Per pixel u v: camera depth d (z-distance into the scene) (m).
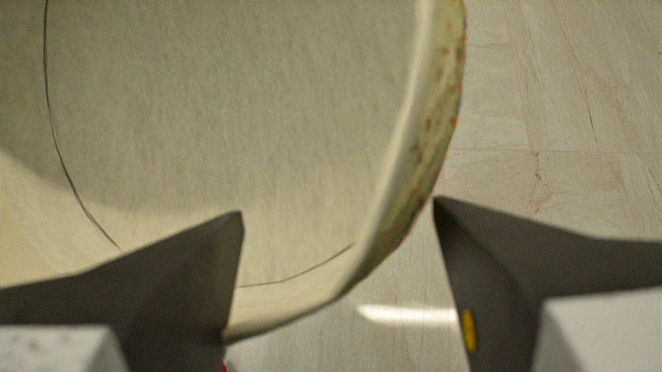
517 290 0.052
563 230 0.068
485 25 0.528
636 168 0.413
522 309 0.050
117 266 0.070
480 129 0.455
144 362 0.053
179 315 0.066
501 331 0.058
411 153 0.074
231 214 0.104
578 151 0.430
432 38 0.068
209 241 0.083
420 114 0.070
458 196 0.421
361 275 0.081
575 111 0.453
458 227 0.081
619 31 0.503
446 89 0.082
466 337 0.078
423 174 0.087
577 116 0.450
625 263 0.052
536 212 0.404
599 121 0.444
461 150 0.446
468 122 0.461
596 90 0.464
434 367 0.350
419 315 0.371
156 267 0.068
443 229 0.095
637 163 0.415
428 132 0.077
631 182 0.407
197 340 0.072
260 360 0.368
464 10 0.104
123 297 0.056
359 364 0.358
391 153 0.069
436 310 0.372
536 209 0.405
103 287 0.060
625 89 0.460
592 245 0.060
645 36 0.495
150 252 0.077
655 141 0.425
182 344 0.066
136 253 0.077
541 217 0.401
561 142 0.437
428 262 0.393
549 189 0.414
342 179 0.163
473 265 0.072
